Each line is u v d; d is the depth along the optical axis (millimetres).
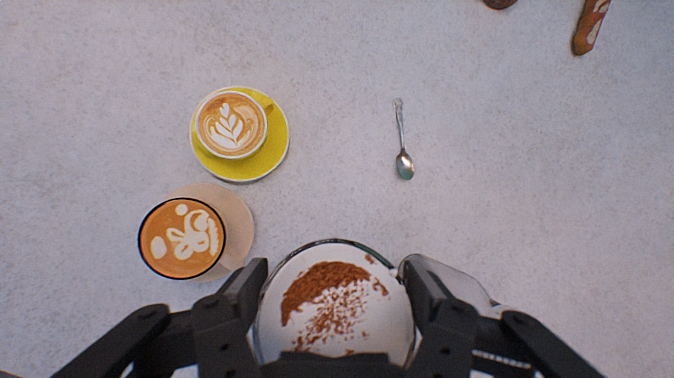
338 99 411
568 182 466
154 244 299
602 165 478
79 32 362
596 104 480
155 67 374
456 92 441
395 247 416
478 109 445
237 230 374
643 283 482
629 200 484
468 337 66
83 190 356
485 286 436
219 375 54
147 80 372
